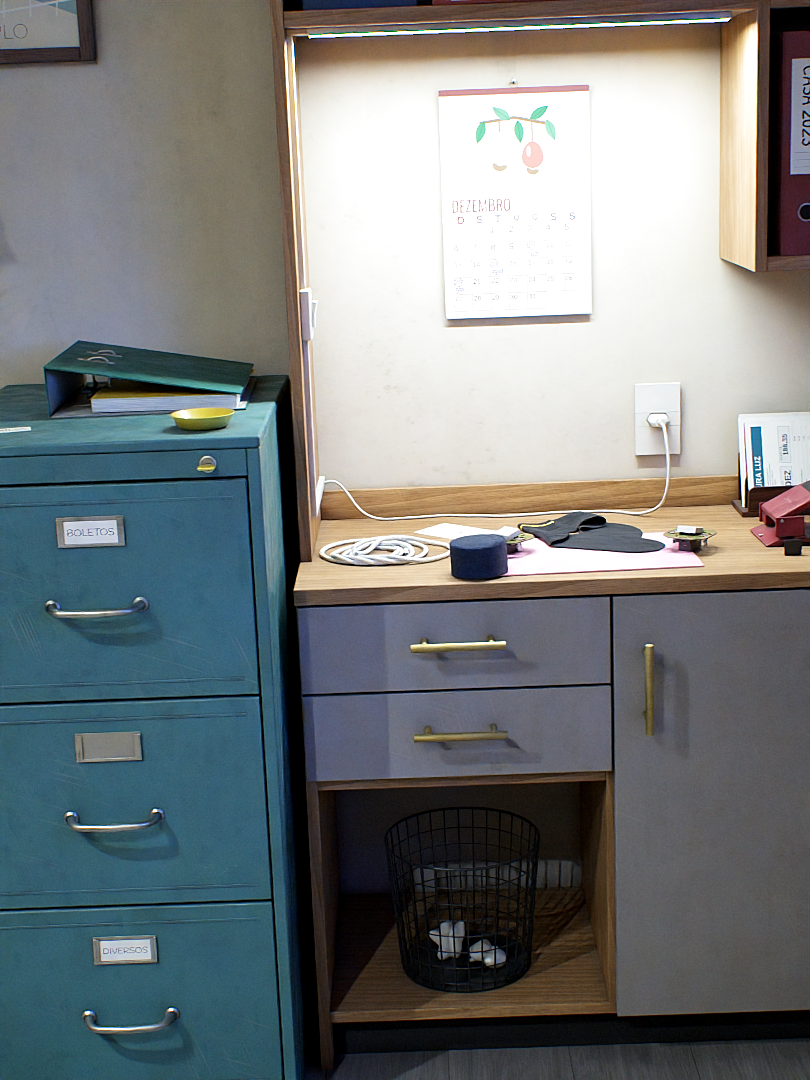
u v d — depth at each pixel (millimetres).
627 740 2534
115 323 2844
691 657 2504
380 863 3048
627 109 2766
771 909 2598
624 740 2534
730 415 2883
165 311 2839
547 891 3044
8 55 2724
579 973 2748
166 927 2448
